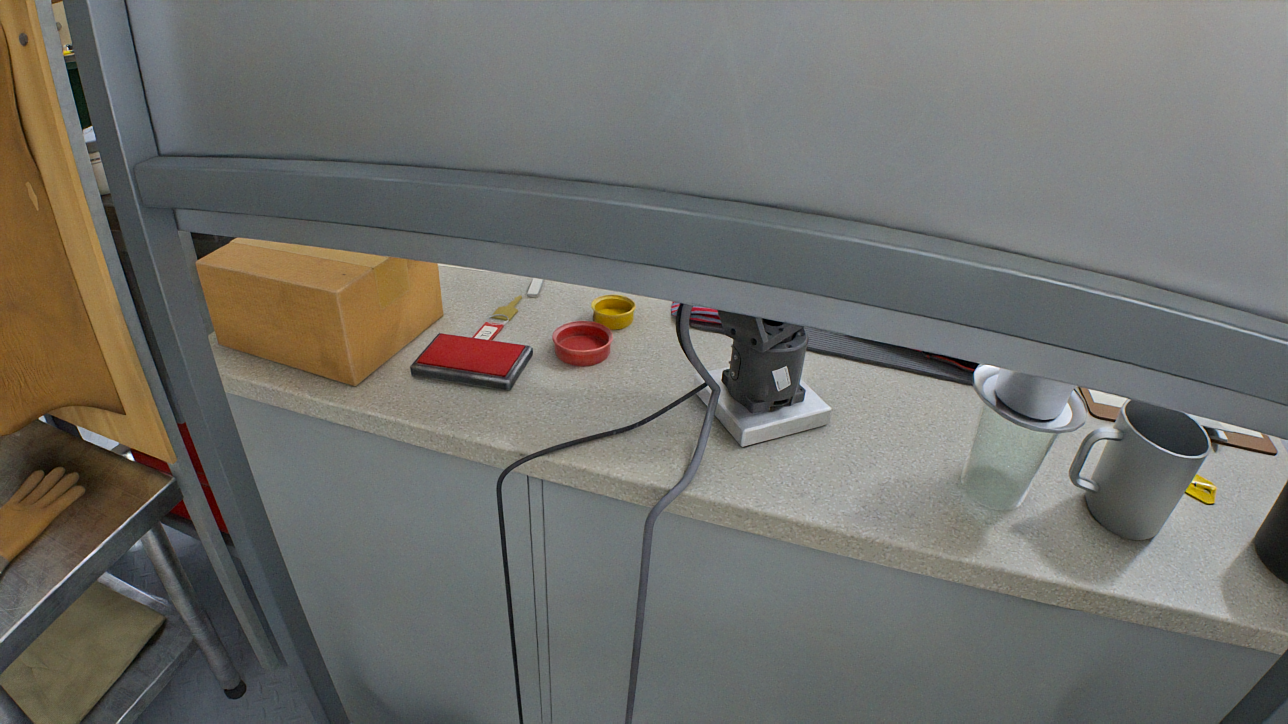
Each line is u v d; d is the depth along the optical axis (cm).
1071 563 45.3
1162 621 41.6
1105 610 43.4
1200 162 21.6
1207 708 45.3
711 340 71.9
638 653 63.8
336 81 36.9
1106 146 23.3
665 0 28.1
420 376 68.4
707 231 30.7
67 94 68.0
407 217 36.9
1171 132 21.7
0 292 83.9
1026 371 30.0
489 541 70.7
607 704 79.0
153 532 98.2
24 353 89.4
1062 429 43.2
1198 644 43.0
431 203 35.8
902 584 52.7
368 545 80.4
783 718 67.9
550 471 58.9
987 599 49.9
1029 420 45.3
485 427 61.9
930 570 48.5
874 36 25.4
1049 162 24.8
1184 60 20.0
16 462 100.6
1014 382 45.2
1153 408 46.7
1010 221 26.9
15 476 97.7
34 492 92.8
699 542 59.2
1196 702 45.6
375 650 95.0
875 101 26.9
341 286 62.5
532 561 69.8
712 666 67.6
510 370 66.6
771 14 26.7
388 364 70.7
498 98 33.9
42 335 89.3
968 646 53.2
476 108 34.7
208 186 41.6
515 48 32.1
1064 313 25.5
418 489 70.7
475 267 40.2
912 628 54.7
